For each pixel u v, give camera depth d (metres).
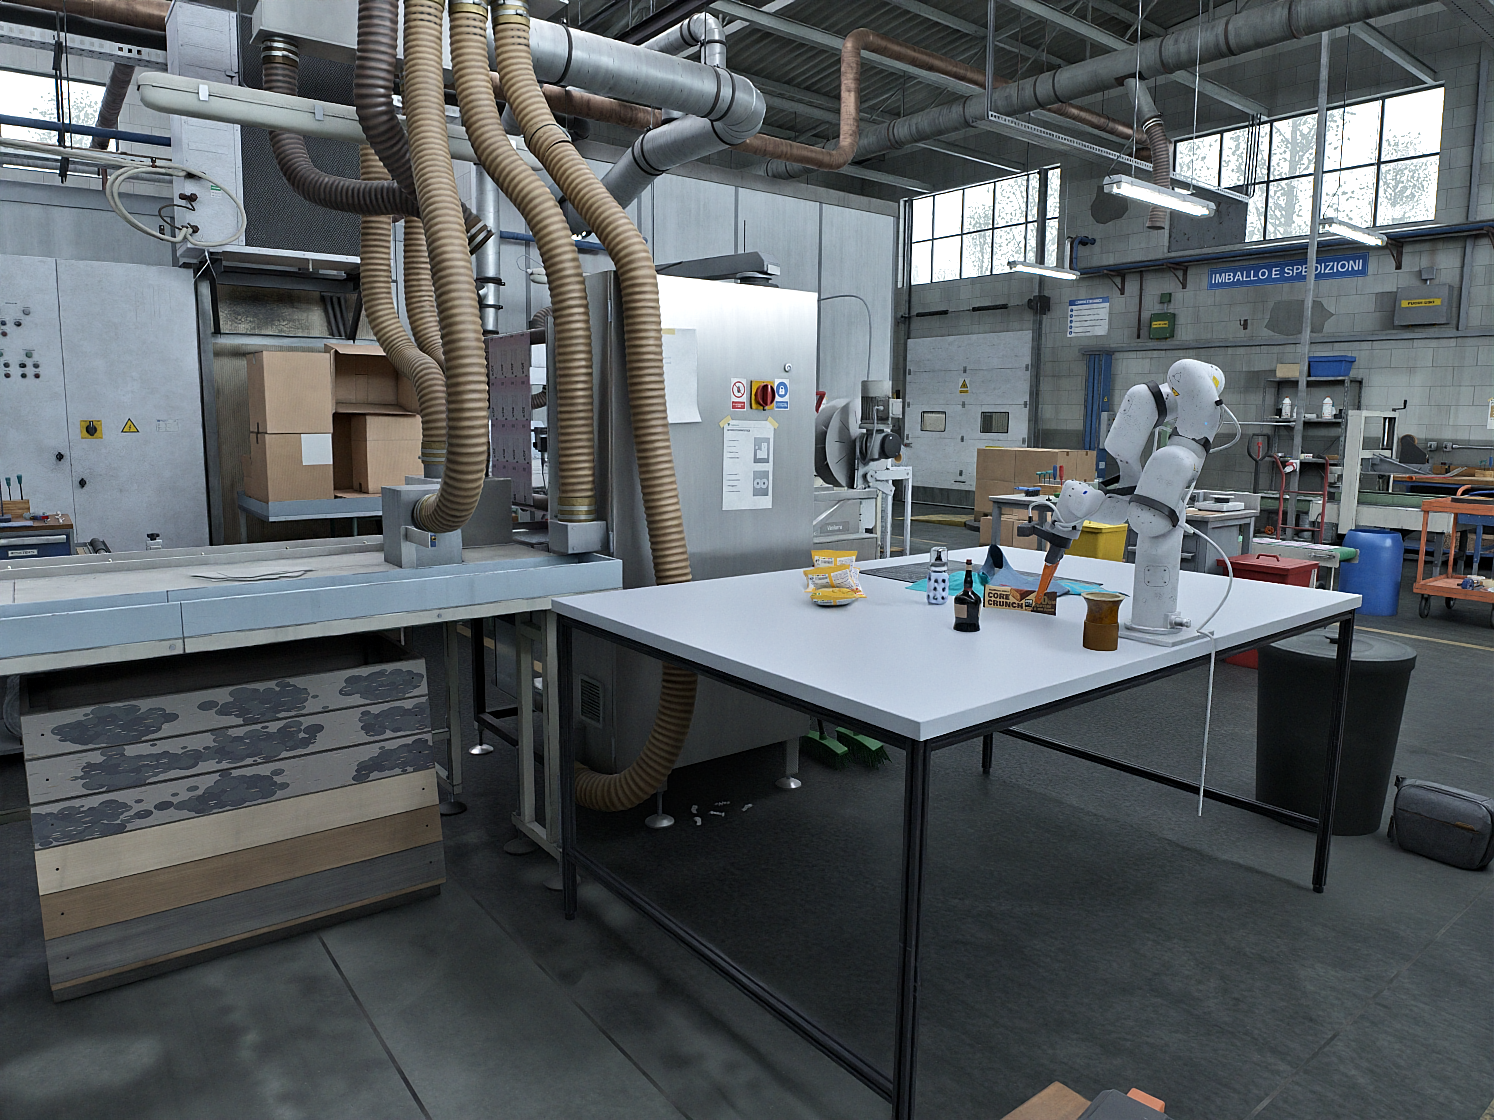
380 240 3.519
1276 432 11.074
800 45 11.743
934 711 1.593
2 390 4.736
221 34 4.857
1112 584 2.837
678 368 3.022
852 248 9.336
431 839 2.706
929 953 2.496
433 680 5.022
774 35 11.396
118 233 5.709
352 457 5.532
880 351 9.725
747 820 3.322
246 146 5.011
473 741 4.092
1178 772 3.797
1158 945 2.533
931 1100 1.947
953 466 14.916
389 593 2.422
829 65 12.354
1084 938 2.570
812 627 2.221
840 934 2.588
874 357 9.684
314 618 2.317
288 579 2.513
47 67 9.302
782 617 2.329
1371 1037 2.136
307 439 5.008
